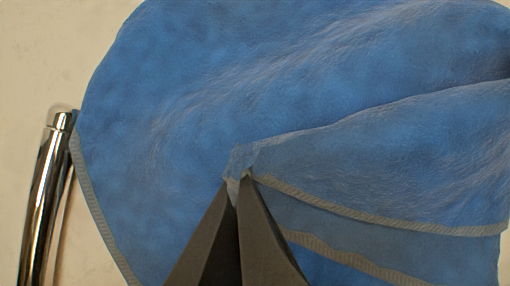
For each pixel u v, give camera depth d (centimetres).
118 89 14.9
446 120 9.5
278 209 13.9
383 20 11.9
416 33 10.7
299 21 15.2
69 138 14.7
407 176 10.7
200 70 15.4
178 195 14.4
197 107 14.0
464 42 9.9
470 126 9.3
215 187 14.0
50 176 14.3
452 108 9.5
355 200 12.0
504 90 8.9
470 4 10.1
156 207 14.8
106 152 15.0
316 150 11.3
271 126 12.7
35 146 16.2
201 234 10.4
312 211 13.7
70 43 16.8
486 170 10.7
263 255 8.9
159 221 14.9
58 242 14.9
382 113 10.6
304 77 12.3
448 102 9.7
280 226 14.1
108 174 15.0
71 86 16.4
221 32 15.7
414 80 10.8
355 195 11.8
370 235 13.6
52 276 14.6
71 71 16.5
